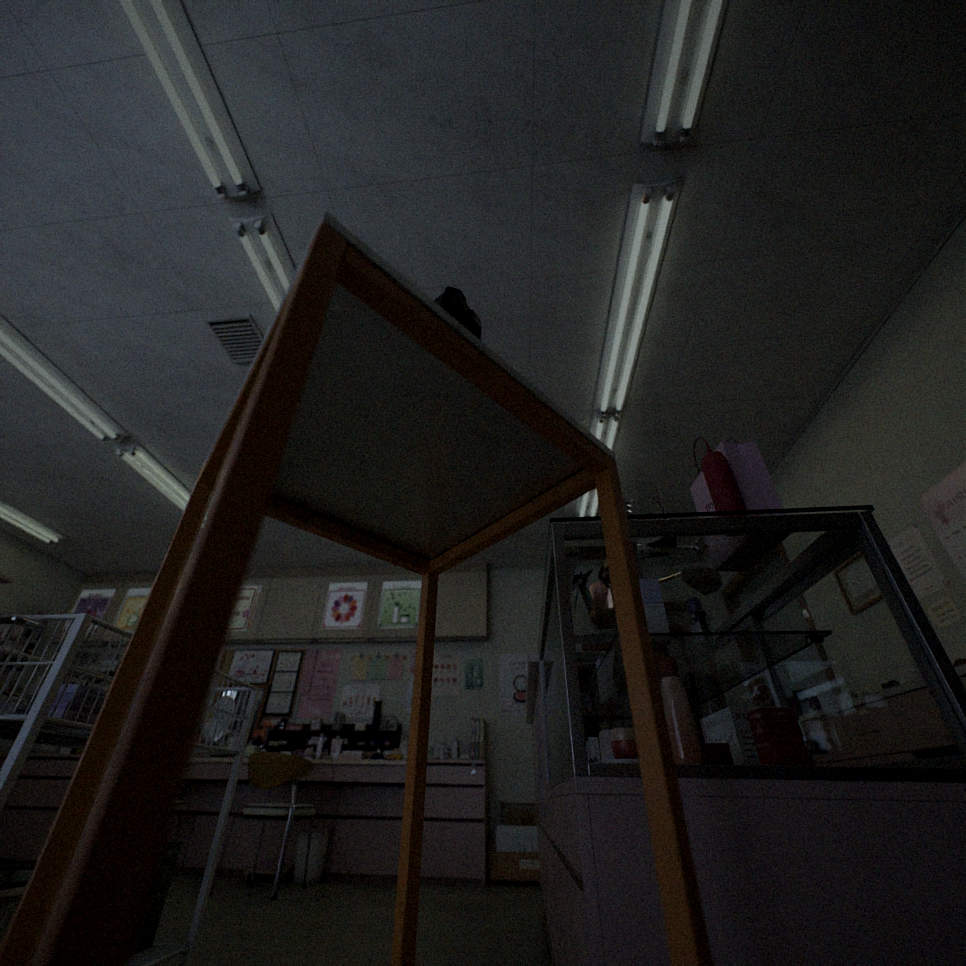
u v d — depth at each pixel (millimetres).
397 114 1637
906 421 2168
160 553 4665
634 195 1825
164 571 565
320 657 4510
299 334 303
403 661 4399
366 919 2258
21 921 390
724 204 1861
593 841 585
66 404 2816
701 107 1604
